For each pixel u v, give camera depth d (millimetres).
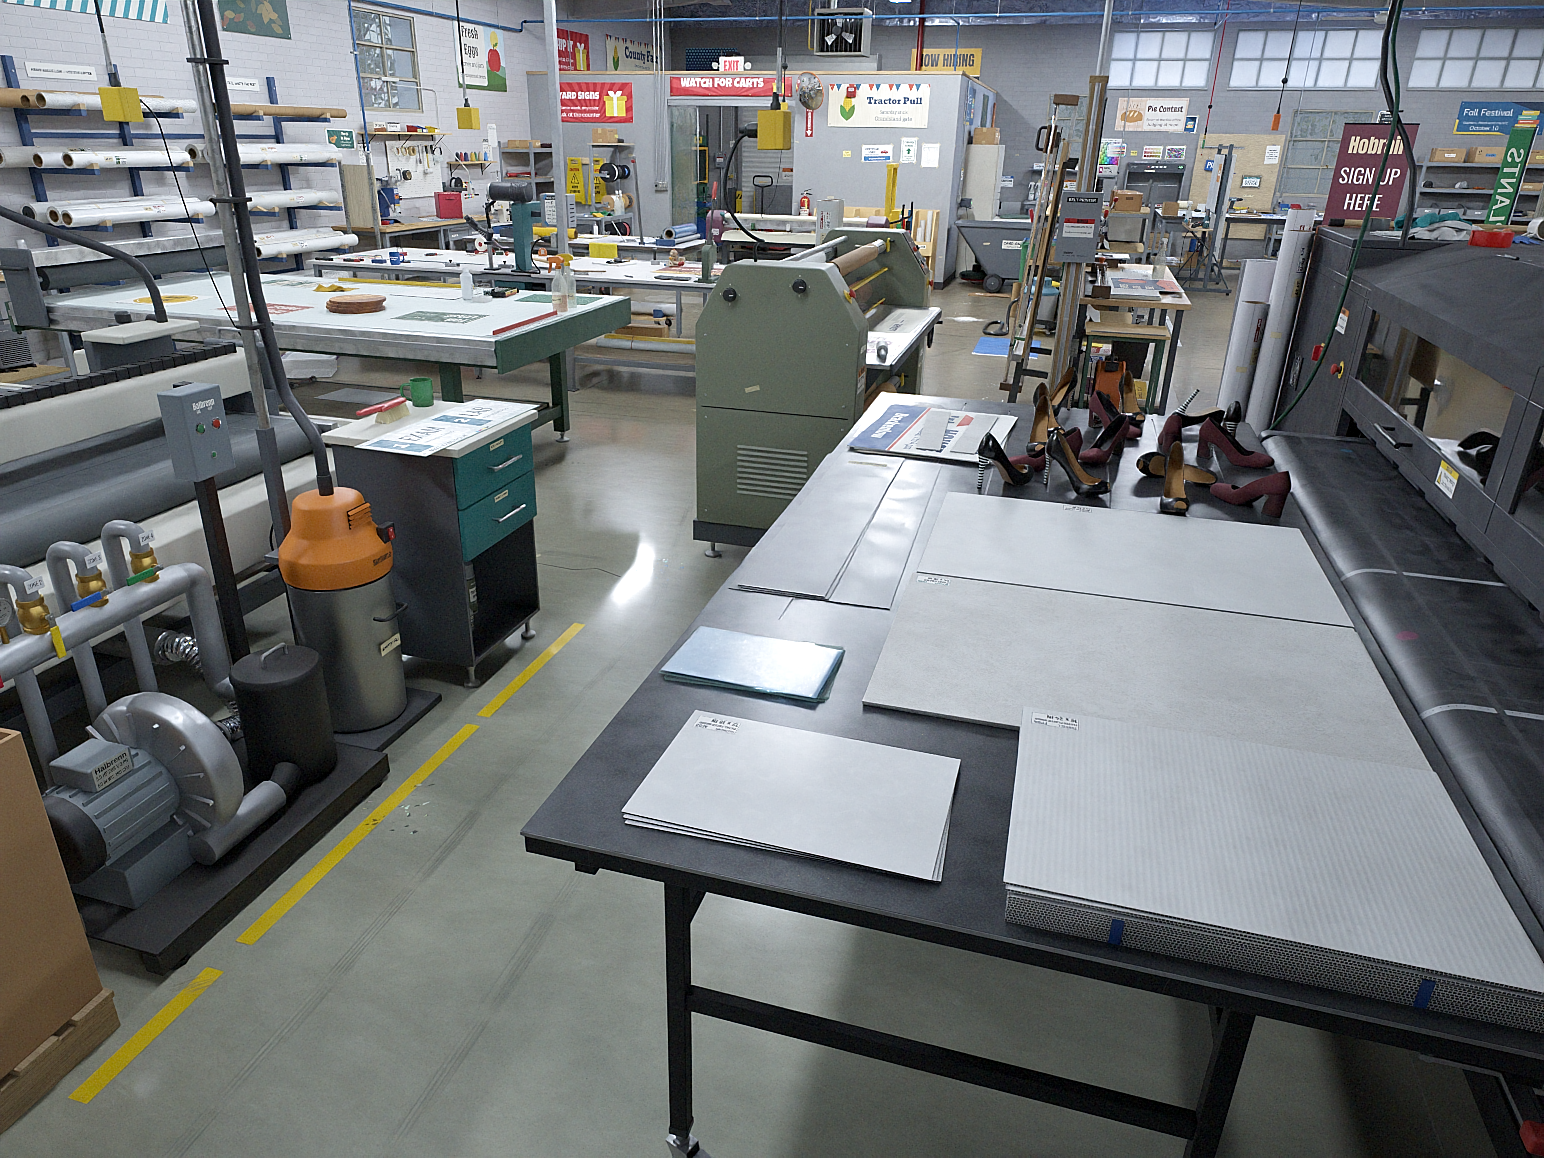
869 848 1419
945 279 13827
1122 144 17211
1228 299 13203
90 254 5884
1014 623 2088
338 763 3059
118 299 5859
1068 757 1553
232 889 2549
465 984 2381
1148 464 3026
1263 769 1532
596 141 13344
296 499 3099
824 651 1956
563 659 3862
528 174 14347
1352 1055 2236
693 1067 2179
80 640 2478
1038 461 3072
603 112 14004
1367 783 1502
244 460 3435
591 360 7873
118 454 3362
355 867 2753
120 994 2337
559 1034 2254
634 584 4518
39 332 7882
